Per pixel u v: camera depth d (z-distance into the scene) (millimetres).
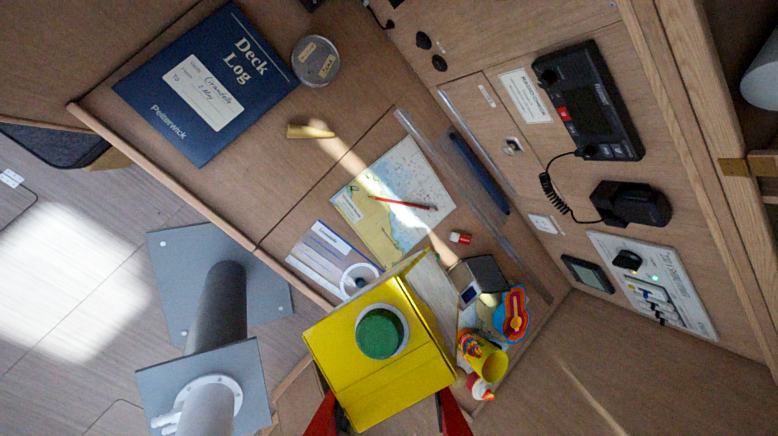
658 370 764
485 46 529
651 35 325
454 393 920
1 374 1195
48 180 1162
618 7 327
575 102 463
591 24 388
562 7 396
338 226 718
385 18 656
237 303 1049
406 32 644
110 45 471
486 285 869
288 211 673
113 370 1323
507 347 972
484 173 825
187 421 605
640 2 311
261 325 1521
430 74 697
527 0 420
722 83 320
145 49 545
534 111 564
